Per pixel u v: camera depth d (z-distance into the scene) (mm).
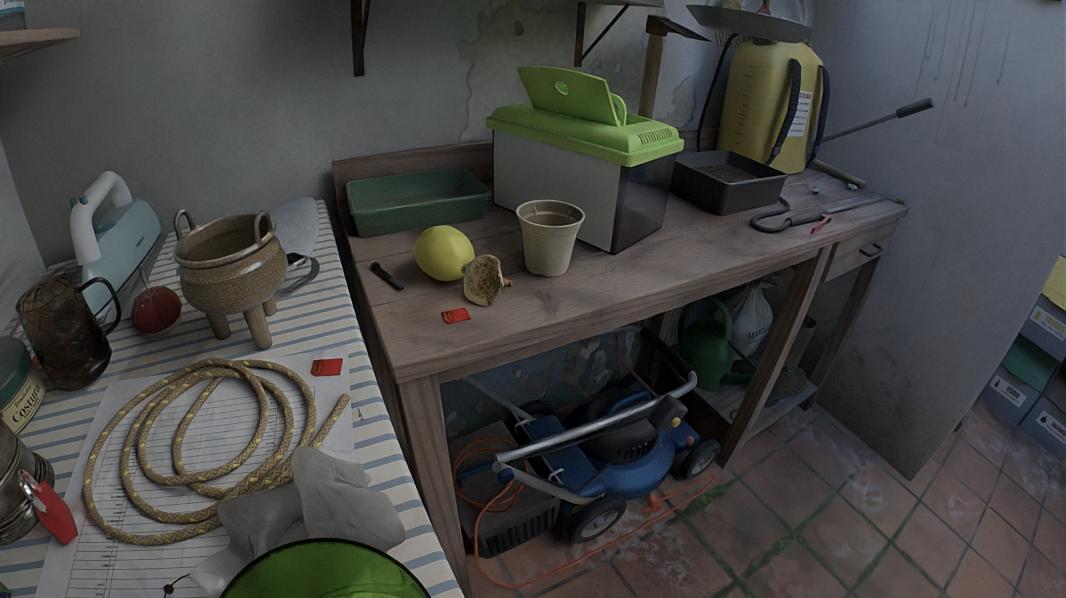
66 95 477
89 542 218
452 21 778
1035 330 1268
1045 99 658
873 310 1307
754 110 1034
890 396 1280
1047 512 958
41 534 205
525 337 543
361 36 648
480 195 759
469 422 1367
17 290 467
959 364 1037
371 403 397
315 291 545
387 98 798
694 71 1113
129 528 242
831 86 1256
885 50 1046
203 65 598
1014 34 677
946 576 887
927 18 889
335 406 378
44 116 466
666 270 674
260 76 661
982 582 829
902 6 943
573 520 1045
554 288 616
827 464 1326
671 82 1096
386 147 846
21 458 218
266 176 753
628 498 1189
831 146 1323
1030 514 976
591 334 648
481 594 982
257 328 426
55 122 483
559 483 1030
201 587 223
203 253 433
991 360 936
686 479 1305
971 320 989
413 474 1255
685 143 1175
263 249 402
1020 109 732
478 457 1111
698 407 1573
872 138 1180
